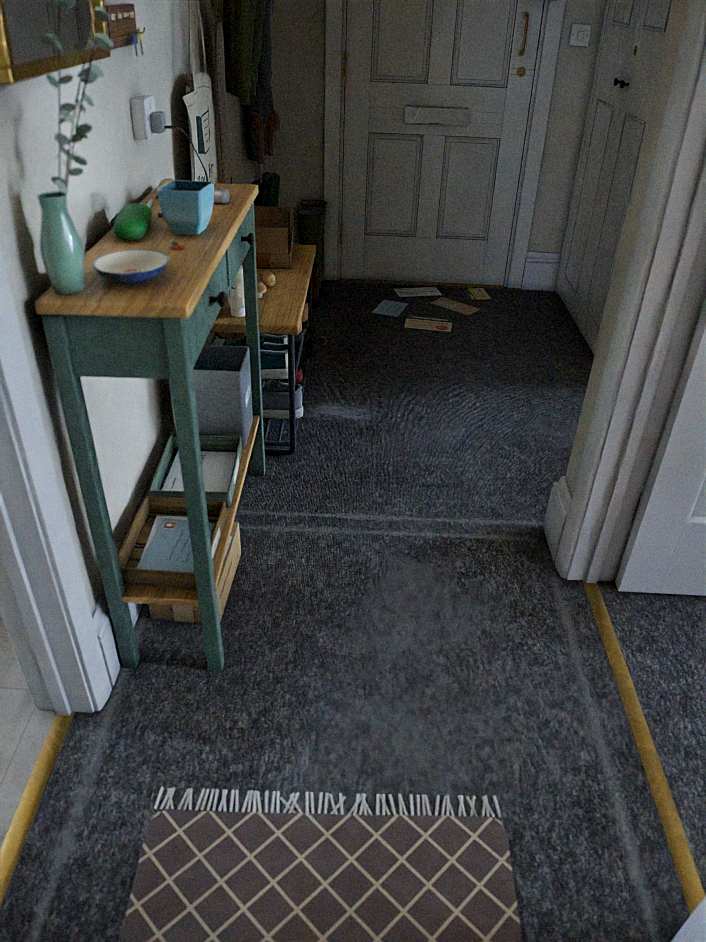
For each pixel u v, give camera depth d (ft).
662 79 4.382
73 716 4.822
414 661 5.330
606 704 5.044
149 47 5.413
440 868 4.045
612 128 9.227
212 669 5.165
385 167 10.940
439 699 5.050
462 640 5.514
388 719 4.900
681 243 4.435
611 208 9.222
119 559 4.909
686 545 5.648
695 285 4.589
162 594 4.826
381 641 5.482
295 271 7.850
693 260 4.456
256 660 5.290
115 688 5.031
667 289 4.612
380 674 5.220
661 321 4.722
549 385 9.066
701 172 4.175
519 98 10.309
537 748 4.736
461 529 6.632
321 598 5.843
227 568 5.716
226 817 4.259
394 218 11.388
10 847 4.041
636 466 5.418
